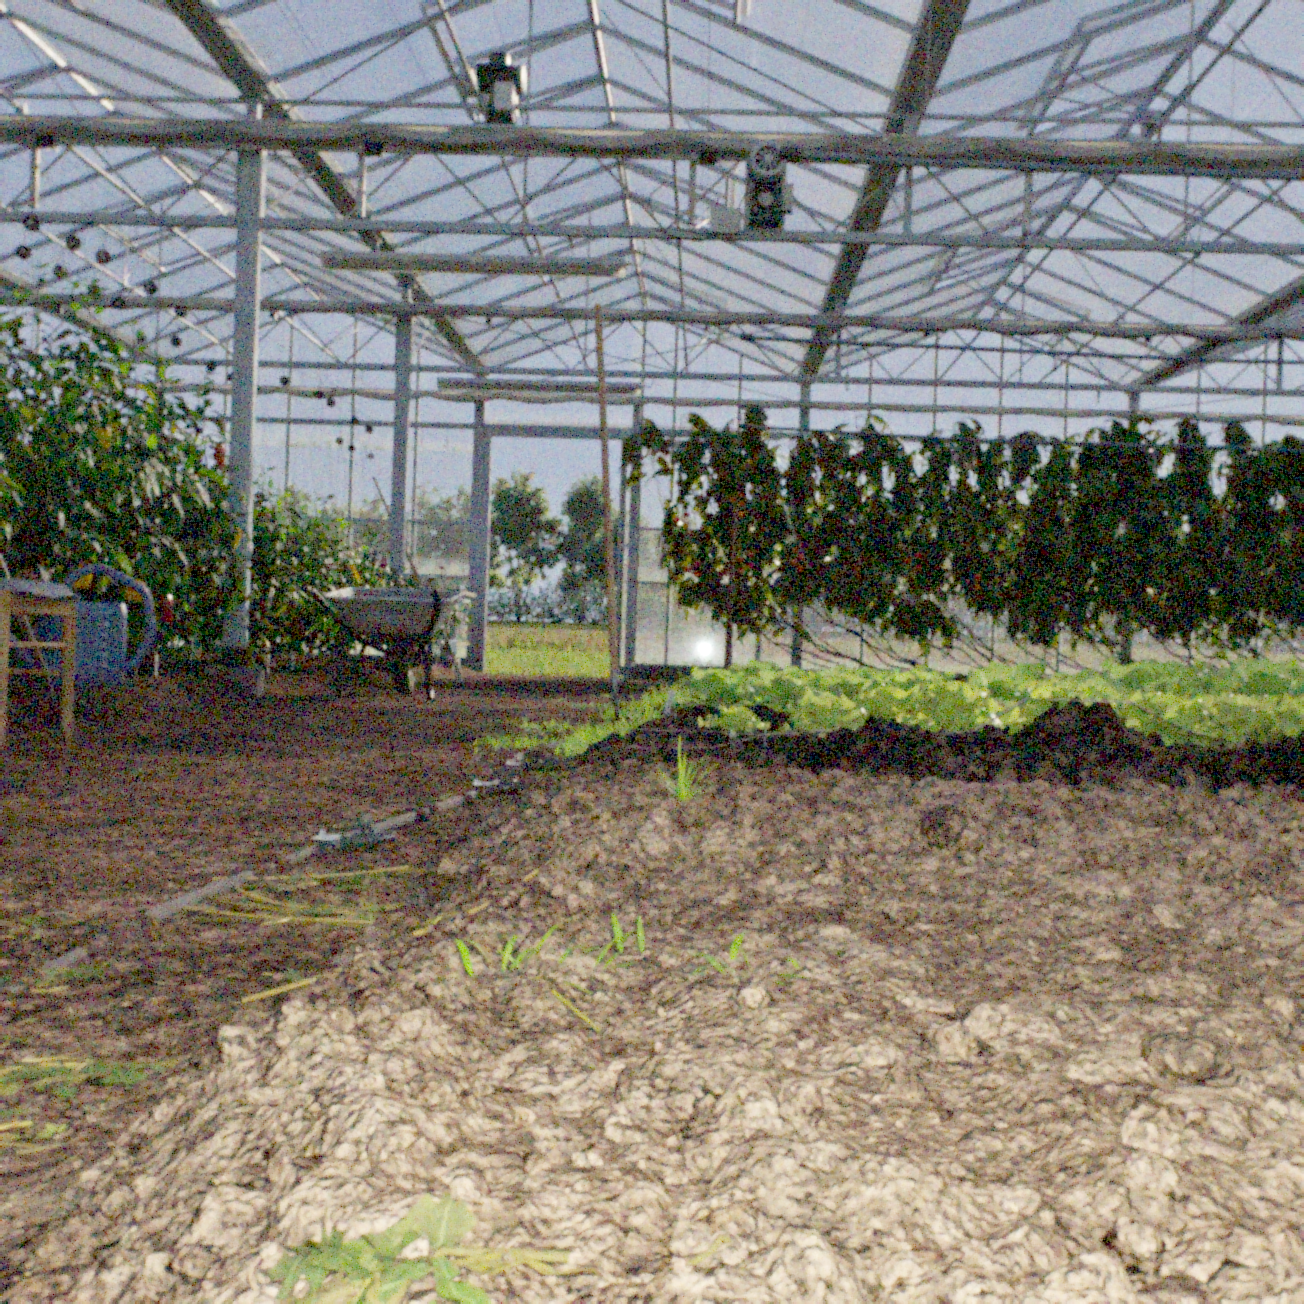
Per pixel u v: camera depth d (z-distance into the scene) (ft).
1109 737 9.860
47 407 20.677
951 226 35.642
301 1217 1.958
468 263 26.589
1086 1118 2.276
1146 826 7.156
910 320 37.643
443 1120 2.195
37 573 19.126
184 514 22.749
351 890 6.133
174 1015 4.022
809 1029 2.829
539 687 36.703
